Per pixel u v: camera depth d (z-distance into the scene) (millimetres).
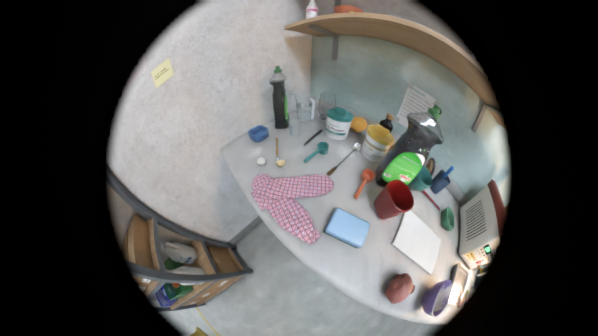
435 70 111
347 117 373
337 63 386
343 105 536
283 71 407
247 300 525
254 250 870
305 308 541
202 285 256
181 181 299
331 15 110
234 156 376
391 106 363
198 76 168
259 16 120
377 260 182
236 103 358
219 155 425
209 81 214
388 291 112
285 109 411
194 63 122
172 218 281
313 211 263
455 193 240
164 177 215
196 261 345
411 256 163
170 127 178
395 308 85
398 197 234
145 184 124
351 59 331
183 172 297
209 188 450
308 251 206
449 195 264
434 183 273
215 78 224
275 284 685
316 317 472
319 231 234
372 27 114
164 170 209
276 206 264
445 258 115
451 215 185
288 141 426
